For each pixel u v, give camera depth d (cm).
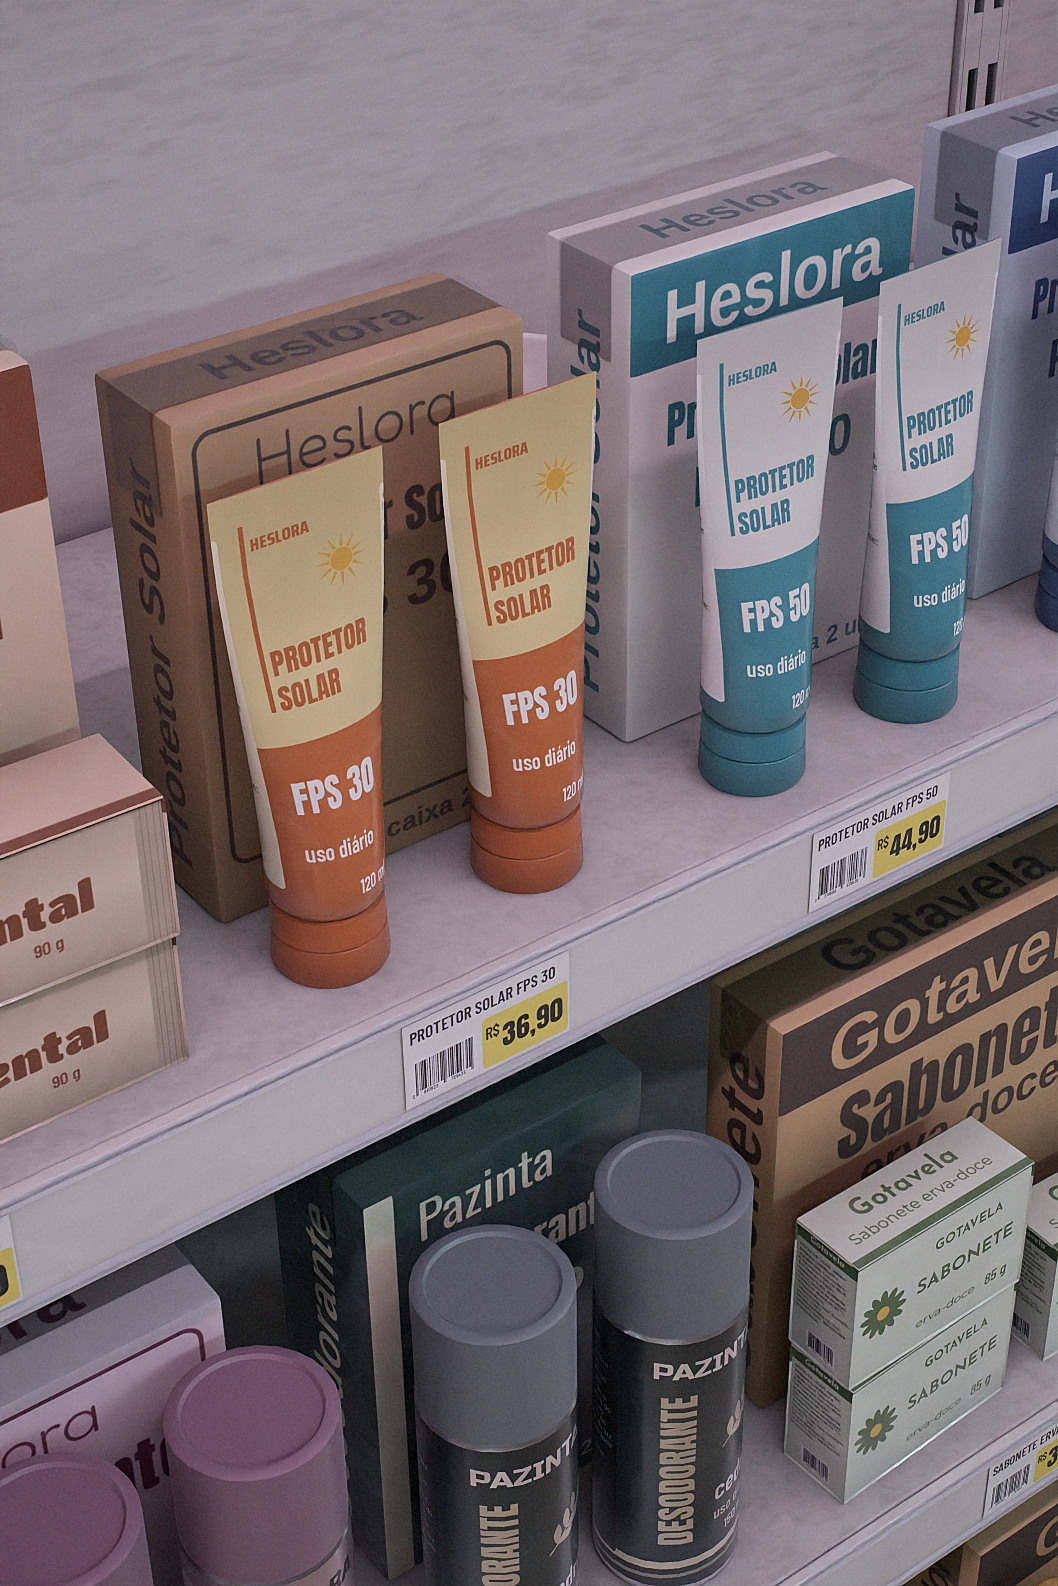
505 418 65.9
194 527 64.9
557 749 70.8
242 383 65.0
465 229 96.9
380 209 94.0
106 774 62.9
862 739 79.8
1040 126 80.1
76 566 89.9
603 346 72.9
